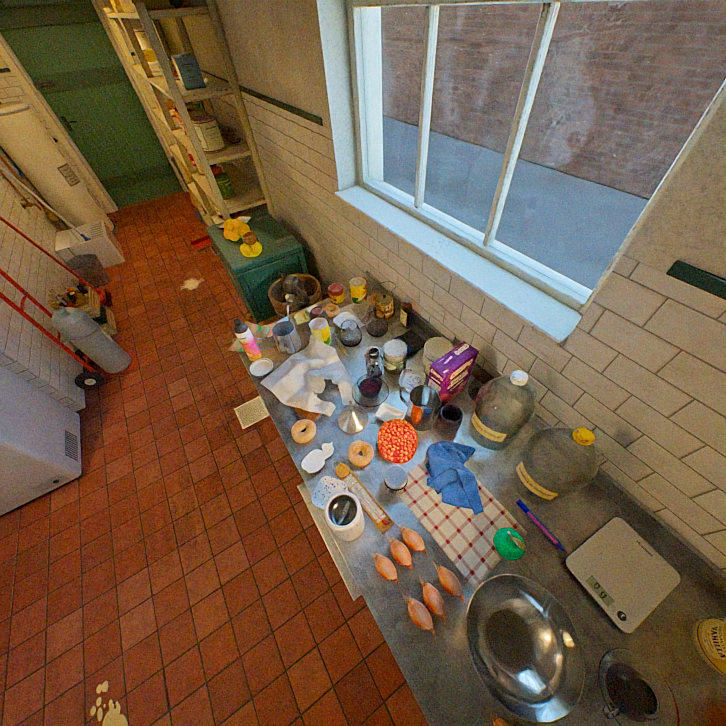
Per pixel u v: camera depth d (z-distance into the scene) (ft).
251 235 6.042
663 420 2.210
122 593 5.098
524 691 2.075
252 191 8.113
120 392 7.781
